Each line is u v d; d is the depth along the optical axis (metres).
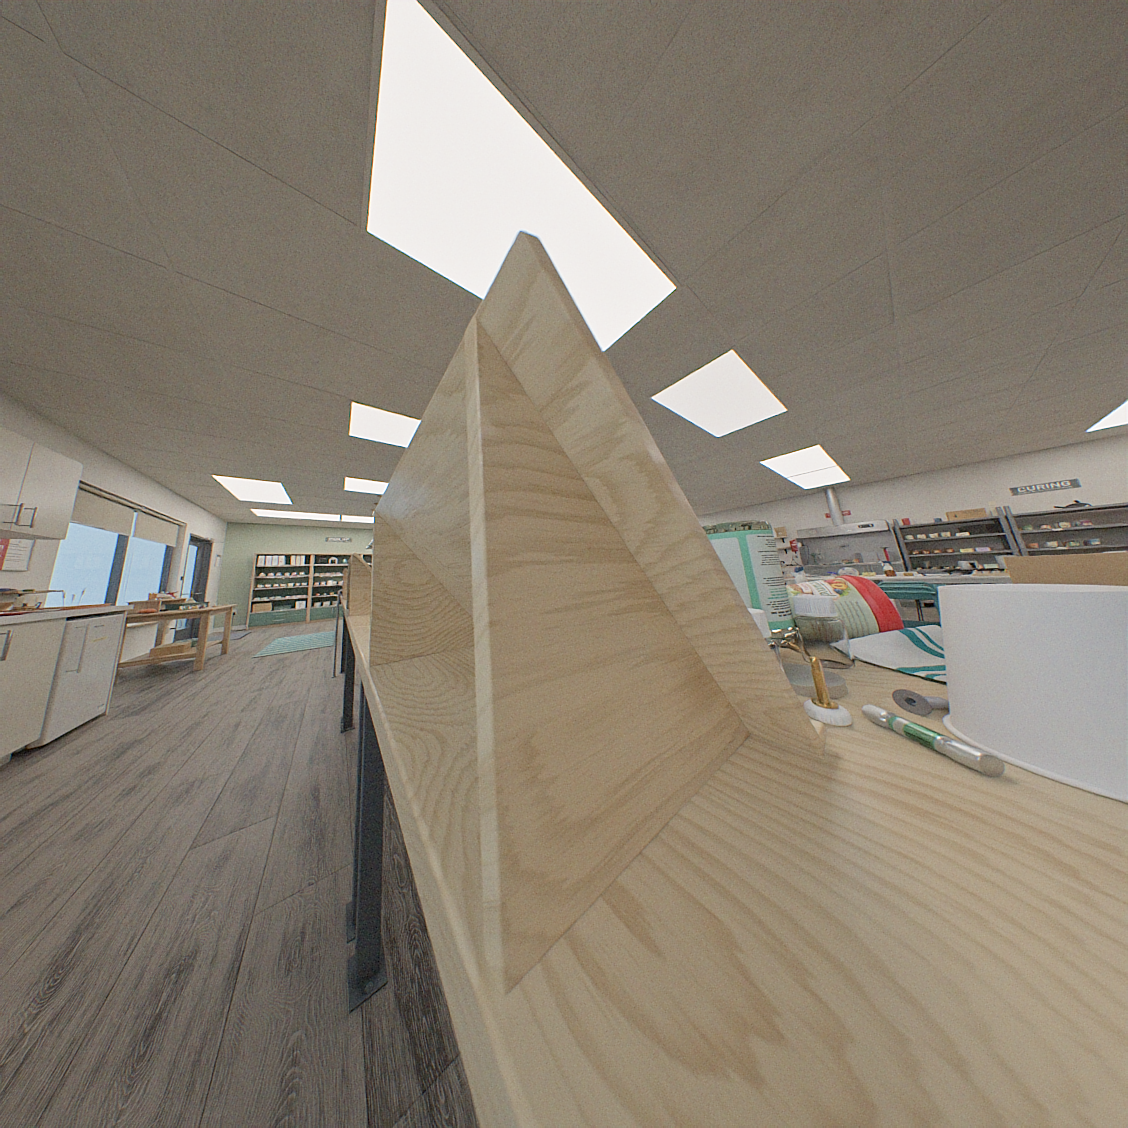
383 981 0.531
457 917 0.090
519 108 0.790
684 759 0.133
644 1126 0.054
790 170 0.951
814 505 5.472
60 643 1.457
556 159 0.892
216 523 4.995
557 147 0.866
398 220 1.024
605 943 0.081
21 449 1.549
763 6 0.669
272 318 1.383
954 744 0.145
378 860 0.575
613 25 0.683
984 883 0.092
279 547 5.840
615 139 0.862
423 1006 0.500
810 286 1.356
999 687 0.148
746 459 3.552
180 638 4.250
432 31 0.674
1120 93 0.823
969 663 0.160
